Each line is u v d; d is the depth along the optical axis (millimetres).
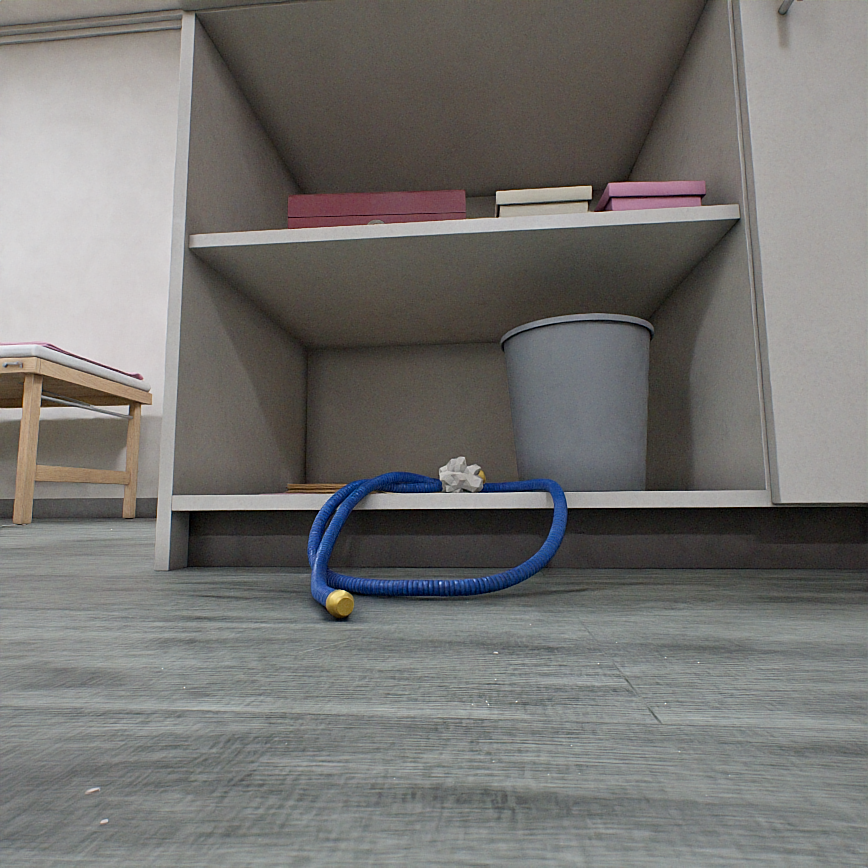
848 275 584
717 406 702
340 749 178
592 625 348
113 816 141
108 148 2965
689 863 121
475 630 337
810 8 623
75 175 2965
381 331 1044
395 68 816
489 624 353
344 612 365
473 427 1110
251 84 845
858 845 127
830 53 615
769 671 254
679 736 186
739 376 641
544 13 725
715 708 210
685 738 184
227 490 786
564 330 680
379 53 788
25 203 2975
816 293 585
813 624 346
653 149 939
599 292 855
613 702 217
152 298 2836
